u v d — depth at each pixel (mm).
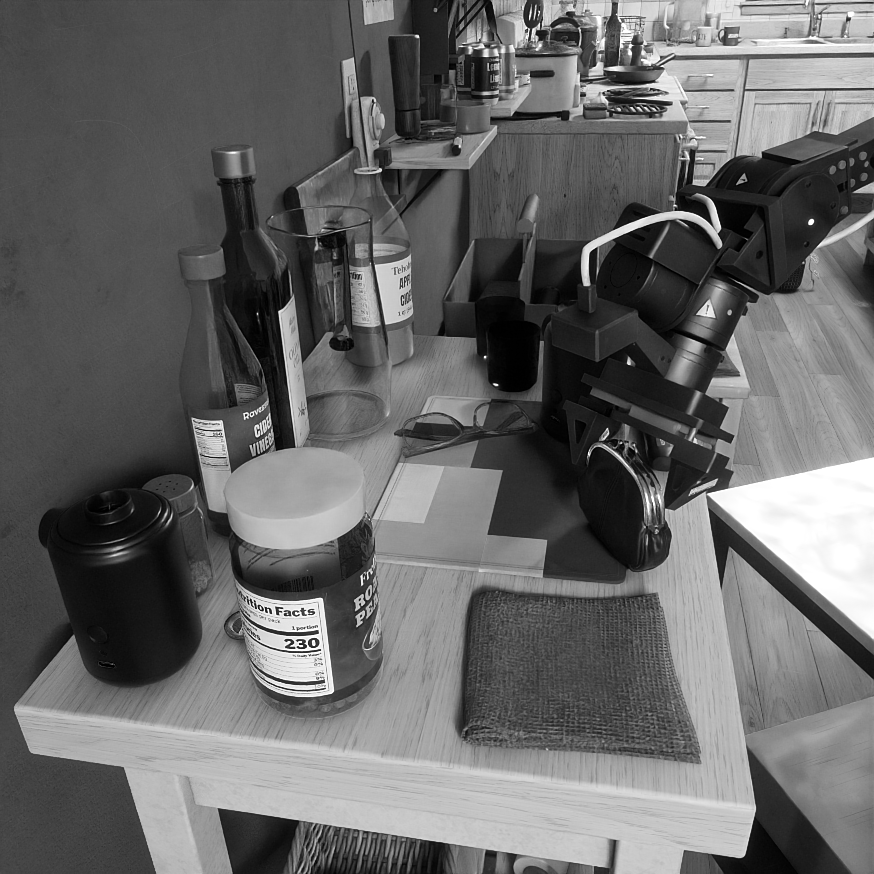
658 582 632
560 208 2567
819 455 2523
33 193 626
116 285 742
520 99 2114
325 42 1230
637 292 579
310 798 633
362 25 1402
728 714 518
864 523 981
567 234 2601
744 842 473
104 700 543
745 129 4828
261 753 515
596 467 661
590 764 488
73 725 537
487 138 1596
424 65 1773
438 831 623
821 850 1065
